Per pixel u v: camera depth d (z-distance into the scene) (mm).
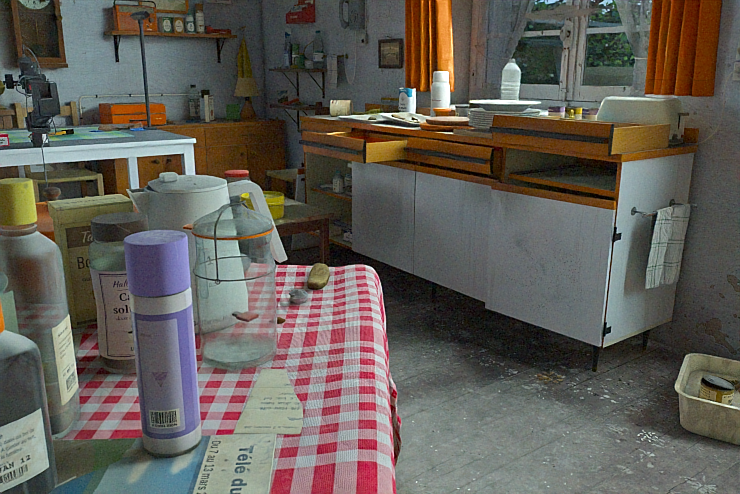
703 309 2567
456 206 2861
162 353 594
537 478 1846
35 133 2620
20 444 534
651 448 1995
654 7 2498
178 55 4798
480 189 2726
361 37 4110
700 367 2334
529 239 2509
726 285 2480
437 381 2418
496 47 3522
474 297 2855
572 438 2047
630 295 2407
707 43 2354
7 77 2701
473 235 2802
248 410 715
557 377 2451
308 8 4452
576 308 2404
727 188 2421
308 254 4055
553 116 2687
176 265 584
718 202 2457
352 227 3560
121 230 759
